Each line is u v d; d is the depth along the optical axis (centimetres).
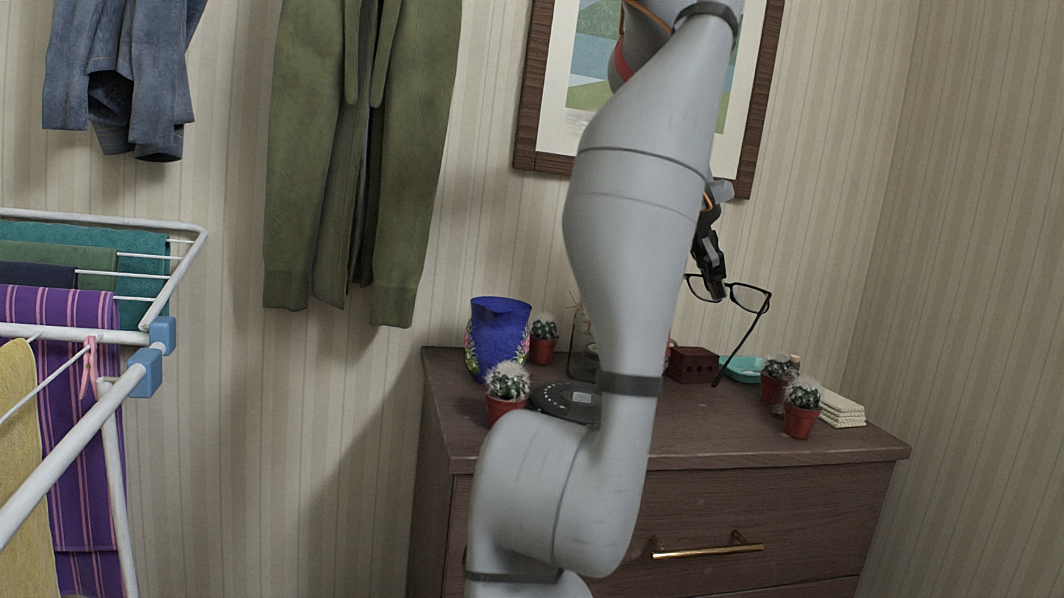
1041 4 95.0
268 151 80.3
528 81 100.4
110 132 82.4
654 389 39.5
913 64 122.0
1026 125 97.9
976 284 106.1
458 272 106.5
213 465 101.9
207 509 103.3
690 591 86.7
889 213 126.7
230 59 89.2
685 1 58.5
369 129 87.8
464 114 100.8
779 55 114.3
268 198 82.6
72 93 70.2
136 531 100.5
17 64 80.6
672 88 39.3
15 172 83.7
